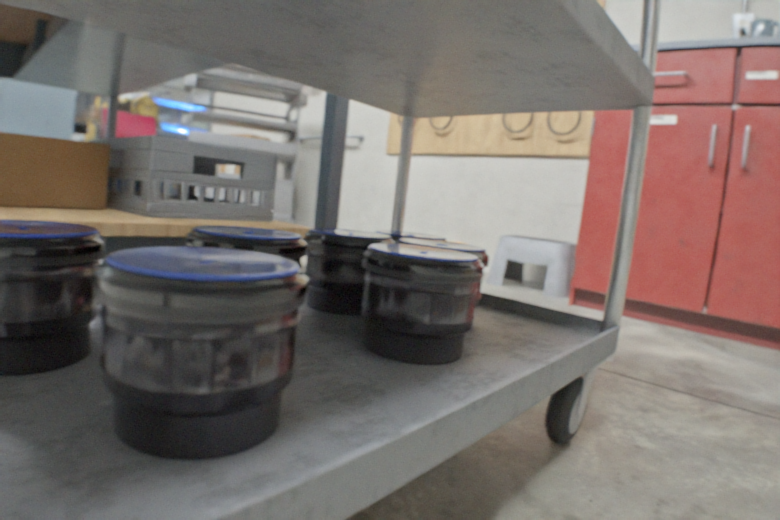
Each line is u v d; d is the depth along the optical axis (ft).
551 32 1.303
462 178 8.232
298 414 1.080
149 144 2.807
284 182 9.654
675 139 4.664
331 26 1.459
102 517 0.647
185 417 0.824
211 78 8.817
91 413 0.950
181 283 0.774
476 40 1.449
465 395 1.297
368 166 9.810
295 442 0.954
